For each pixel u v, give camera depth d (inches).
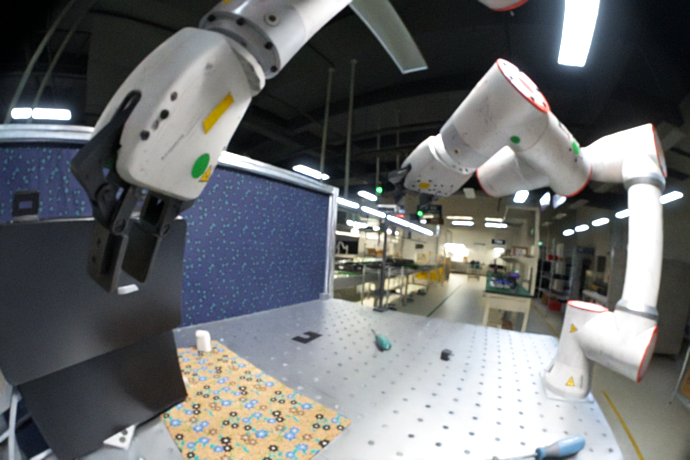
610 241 212.26
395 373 22.23
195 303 29.79
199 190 6.30
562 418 11.49
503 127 7.55
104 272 3.89
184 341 24.31
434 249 571.90
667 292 43.28
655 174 5.88
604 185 107.14
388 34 54.95
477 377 20.44
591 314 12.73
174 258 11.35
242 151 332.84
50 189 10.81
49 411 3.97
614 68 41.24
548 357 22.48
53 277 4.71
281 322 36.01
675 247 67.40
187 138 4.25
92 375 7.23
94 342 7.09
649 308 7.13
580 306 14.19
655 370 39.19
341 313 43.45
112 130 2.53
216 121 4.86
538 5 34.45
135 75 2.54
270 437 12.37
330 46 102.48
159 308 11.08
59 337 5.10
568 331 14.86
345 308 47.19
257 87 5.26
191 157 4.86
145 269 5.44
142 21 30.04
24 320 3.26
